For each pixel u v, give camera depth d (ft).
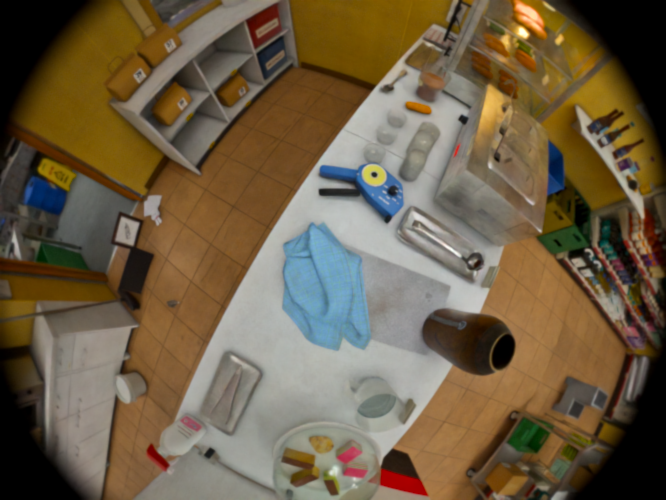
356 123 2.269
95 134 2.803
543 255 4.916
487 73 1.861
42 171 4.078
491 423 4.207
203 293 4.956
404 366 1.892
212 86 4.038
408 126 2.261
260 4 2.966
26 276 2.062
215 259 5.074
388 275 2.013
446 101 2.335
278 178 5.338
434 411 4.404
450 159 2.108
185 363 4.687
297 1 3.378
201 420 1.808
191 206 5.296
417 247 2.023
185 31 2.930
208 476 1.370
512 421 4.145
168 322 4.851
